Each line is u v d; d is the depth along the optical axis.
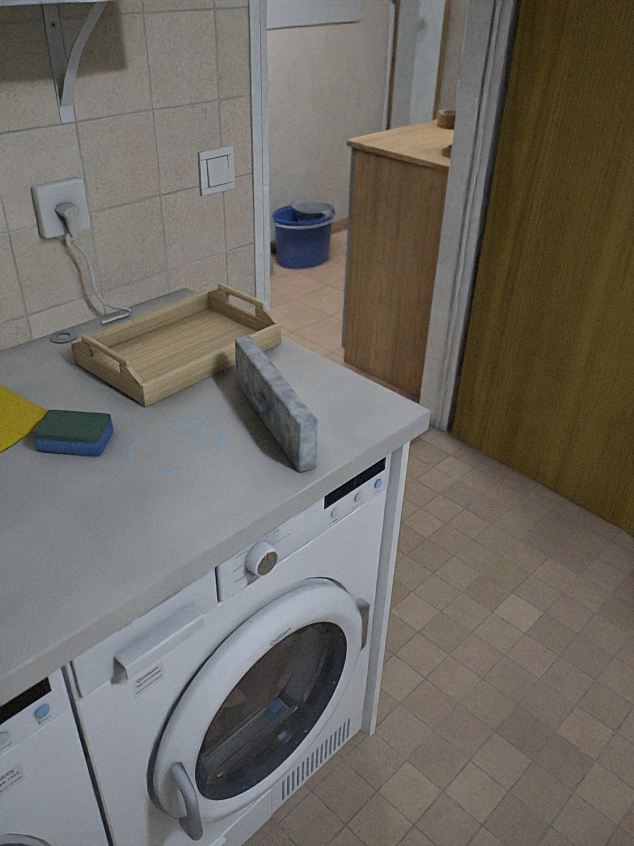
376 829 1.484
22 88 1.111
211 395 1.160
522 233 2.112
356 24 3.827
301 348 1.297
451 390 2.566
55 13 1.097
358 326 2.932
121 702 0.959
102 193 1.281
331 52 3.783
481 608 1.976
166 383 1.138
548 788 1.565
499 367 2.358
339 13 3.703
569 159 1.926
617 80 1.765
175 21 1.246
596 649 1.873
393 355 2.856
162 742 1.051
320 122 3.931
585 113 1.850
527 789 1.562
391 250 2.653
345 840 1.465
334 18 3.693
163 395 1.143
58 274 1.284
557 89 1.880
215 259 1.532
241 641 1.063
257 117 1.449
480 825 1.496
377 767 1.594
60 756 0.914
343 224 4.397
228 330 1.334
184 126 1.344
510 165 2.059
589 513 2.313
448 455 2.549
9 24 1.061
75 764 0.943
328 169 4.125
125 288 1.398
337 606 1.200
